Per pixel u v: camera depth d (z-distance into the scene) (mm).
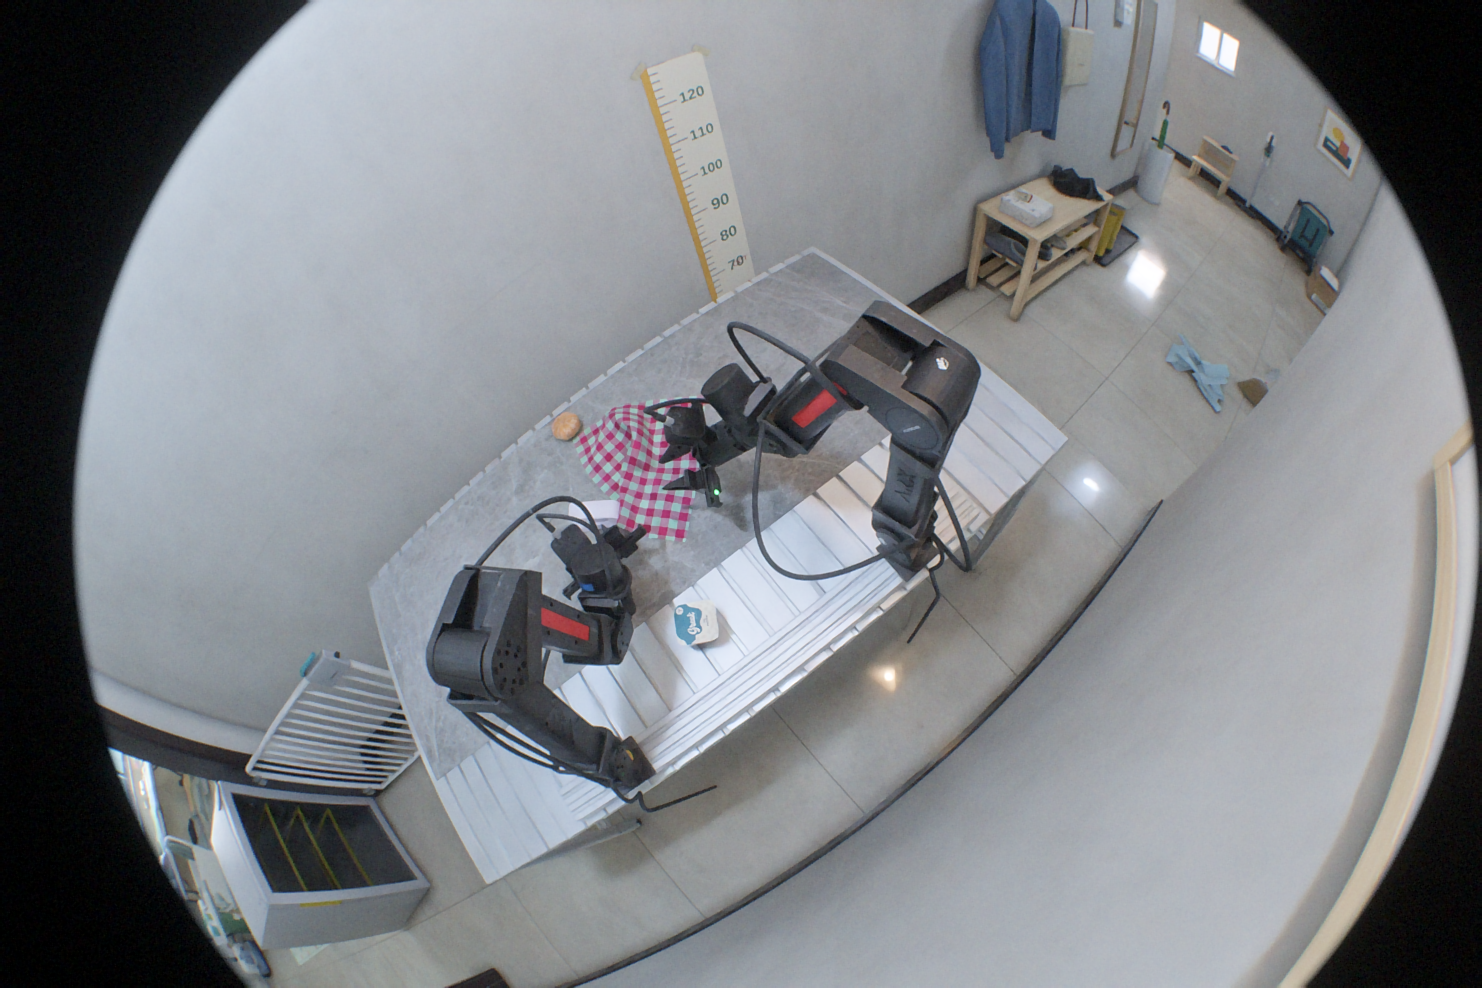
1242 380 1614
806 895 860
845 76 850
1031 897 314
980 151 1327
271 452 614
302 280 477
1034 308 1885
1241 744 228
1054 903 277
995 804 618
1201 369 1607
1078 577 1434
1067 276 1953
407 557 913
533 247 800
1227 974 71
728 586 796
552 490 915
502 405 1030
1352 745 103
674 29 567
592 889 1237
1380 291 210
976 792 743
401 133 432
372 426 797
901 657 1431
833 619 724
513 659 386
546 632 471
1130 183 2242
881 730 1356
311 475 731
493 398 998
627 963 1040
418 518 1052
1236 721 258
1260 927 79
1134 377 1691
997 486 806
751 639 759
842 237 1331
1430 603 72
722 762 1377
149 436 303
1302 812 114
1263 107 1202
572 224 818
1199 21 991
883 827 1005
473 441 1036
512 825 681
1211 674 359
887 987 318
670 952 983
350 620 1051
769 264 1252
